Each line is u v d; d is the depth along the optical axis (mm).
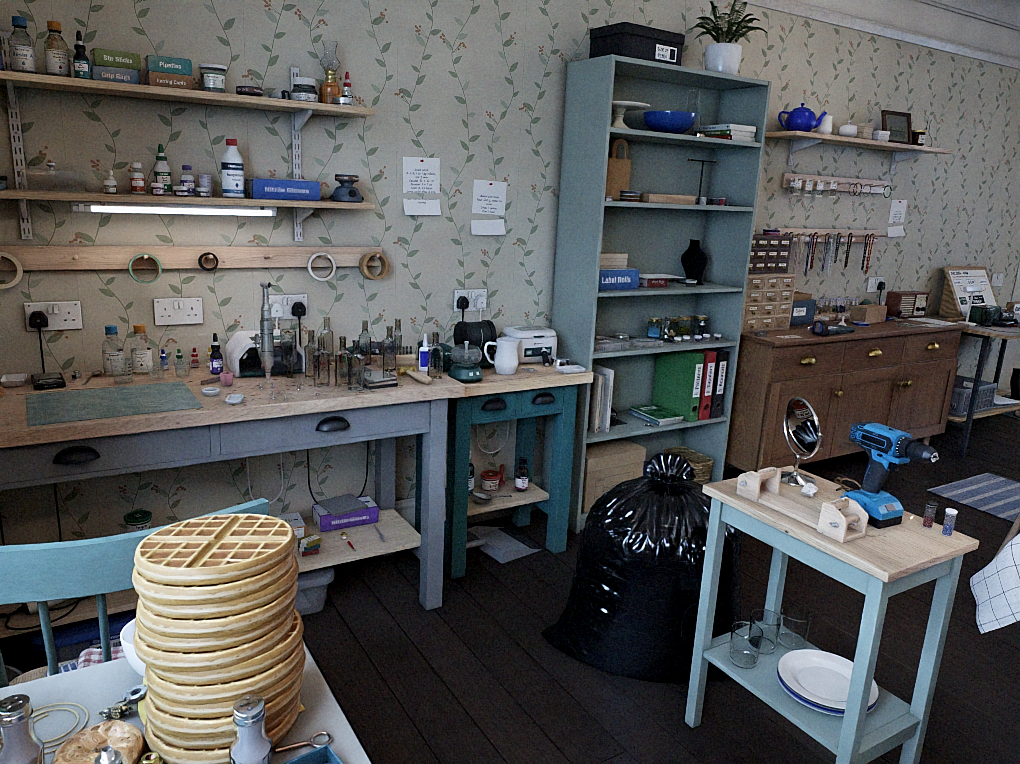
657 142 3237
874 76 3945
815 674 1880
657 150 3287
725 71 3096
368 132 2640
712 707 2146
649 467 2286
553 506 2978
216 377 2276
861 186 3993
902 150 4066
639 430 3255
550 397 2793
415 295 2879
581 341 3042
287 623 883
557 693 2173
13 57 1999
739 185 3343
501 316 3101
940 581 1703
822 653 1945
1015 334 4152
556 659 2330
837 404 3721
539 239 3109
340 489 2906
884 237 4312
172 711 820
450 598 2647
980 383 4716
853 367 3751
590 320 2979
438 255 2889
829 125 3679
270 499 2768
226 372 2244
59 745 867
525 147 2975
